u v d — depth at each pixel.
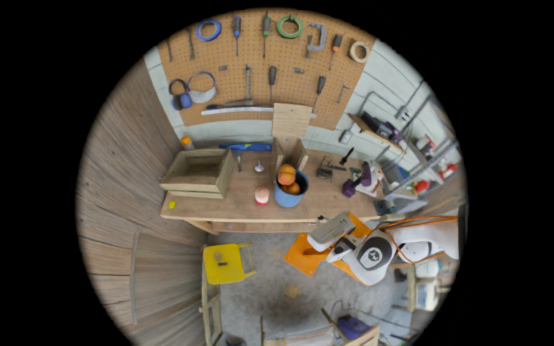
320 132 0.719
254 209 0.604
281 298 1.115
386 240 0.193
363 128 0.447
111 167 0.195
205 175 0.660
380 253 0.193
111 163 0.191
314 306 1.078
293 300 1.110
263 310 1.034
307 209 0.631
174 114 0.480
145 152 0.387
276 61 0.299
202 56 0.217
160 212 0.564
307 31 0.141
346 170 0.807
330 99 0.464
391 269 1.279
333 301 1.104
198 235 1.086
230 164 0.645
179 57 0.174
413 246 0.181
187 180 0.473
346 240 0.309
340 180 0.756
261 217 0.589
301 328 0.940
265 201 0.582
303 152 0.514
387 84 0.261
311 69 0.323
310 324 0.965
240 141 0.798
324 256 0.856
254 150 0.796
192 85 0.343
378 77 0.252
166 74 0.223
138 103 0.220
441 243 0.075
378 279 0.204
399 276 1.122
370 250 0.218
